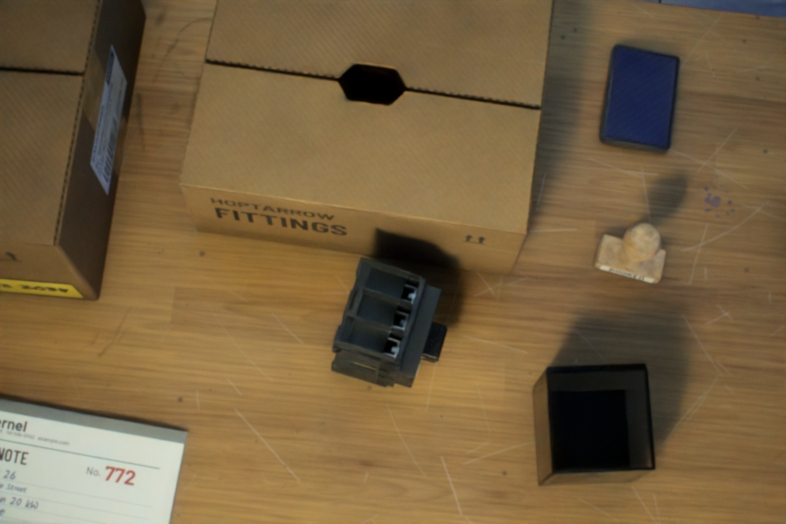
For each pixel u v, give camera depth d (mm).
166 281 1015
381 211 915
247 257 1022
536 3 965
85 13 908
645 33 1088
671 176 1052
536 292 1021
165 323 1005
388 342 932
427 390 996
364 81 1035
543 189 1045
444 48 952
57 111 887
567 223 1038
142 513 957
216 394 991
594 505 975
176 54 1069
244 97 936
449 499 974
